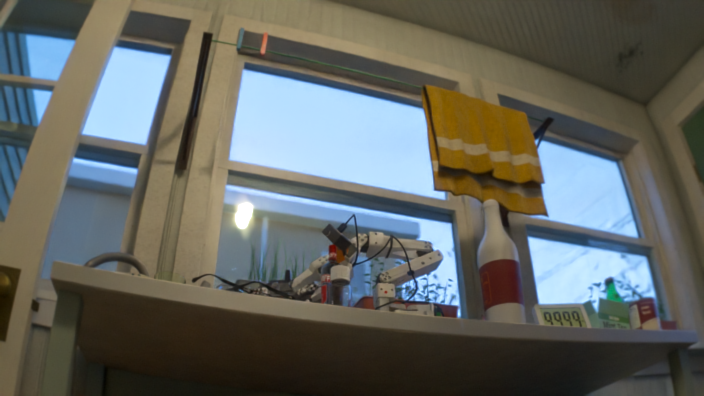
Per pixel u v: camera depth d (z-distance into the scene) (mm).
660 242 1989
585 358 1026
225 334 842
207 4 1770
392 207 1699
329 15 1933
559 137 2166
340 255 1061
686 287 1811
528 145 1410
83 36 1332
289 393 1171
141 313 776
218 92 1562
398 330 826
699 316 1757
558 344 925
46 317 1075
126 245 1312
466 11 2010
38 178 1086
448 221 1795
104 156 1464
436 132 1317
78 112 1205
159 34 1732
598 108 2226
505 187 1346
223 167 1528
